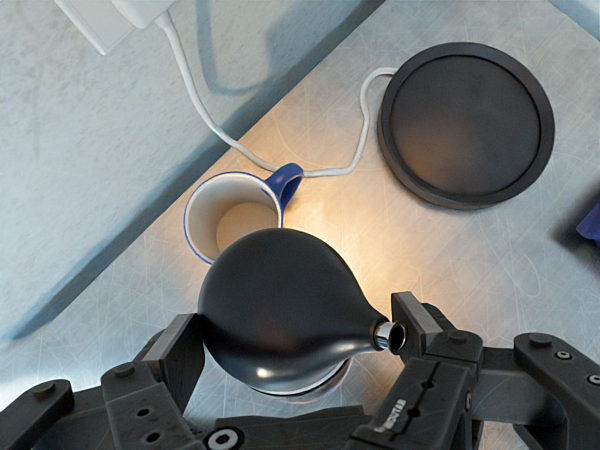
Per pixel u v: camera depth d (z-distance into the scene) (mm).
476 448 91
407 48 436
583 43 434
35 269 371
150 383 94
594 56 431
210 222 371
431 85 411
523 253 395
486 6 444
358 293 134
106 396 90
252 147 419
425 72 413
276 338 130
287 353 129
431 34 439
